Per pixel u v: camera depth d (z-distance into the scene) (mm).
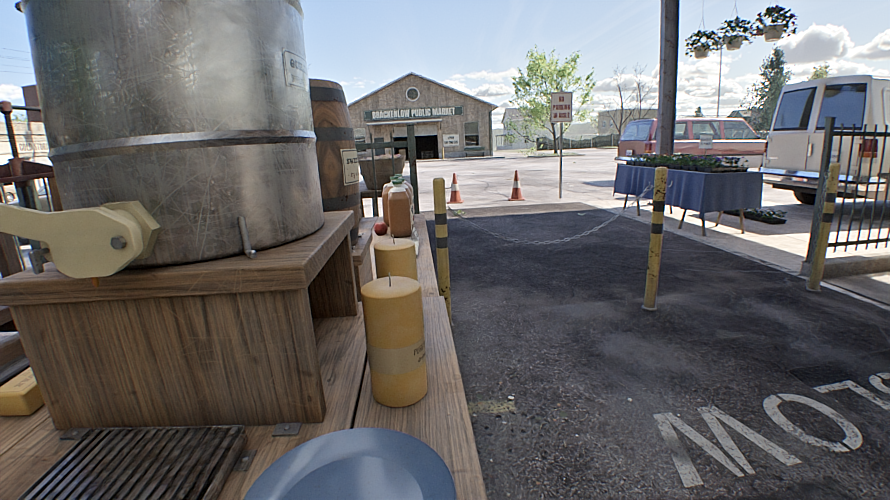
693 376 1902
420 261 1396
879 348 1927
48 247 332
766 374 1847
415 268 691
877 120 4348
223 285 398
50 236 323
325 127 882
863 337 2061
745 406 1638
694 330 2365
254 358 432
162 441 400
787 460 1312
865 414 1465
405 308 452
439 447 411
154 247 400
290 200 485
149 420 445
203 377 434
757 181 4382
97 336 414
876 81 4313
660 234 2553
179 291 397
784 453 1346
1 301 387
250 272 396
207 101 392
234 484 369
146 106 367
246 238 435
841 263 2990
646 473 1352
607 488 1308
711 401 1700
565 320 2638
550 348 2290
